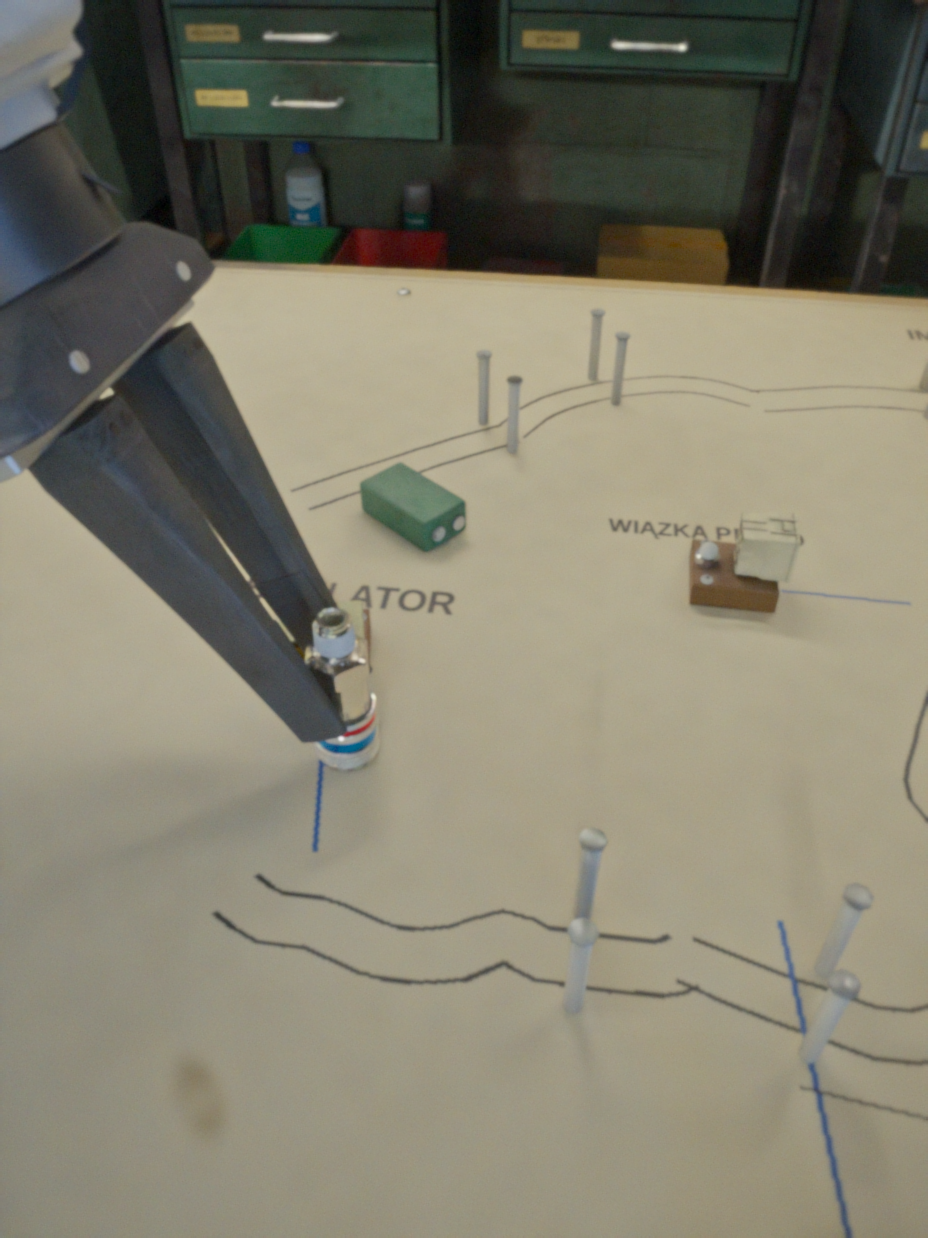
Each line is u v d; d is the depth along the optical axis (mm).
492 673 394
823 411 543
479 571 442
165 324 305
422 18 1568
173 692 387
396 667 397
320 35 1604
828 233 2190
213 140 2236
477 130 2147
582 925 266
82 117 1648
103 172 1766
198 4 1596
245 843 335
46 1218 248
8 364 233
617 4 1519
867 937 307
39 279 243
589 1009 291
